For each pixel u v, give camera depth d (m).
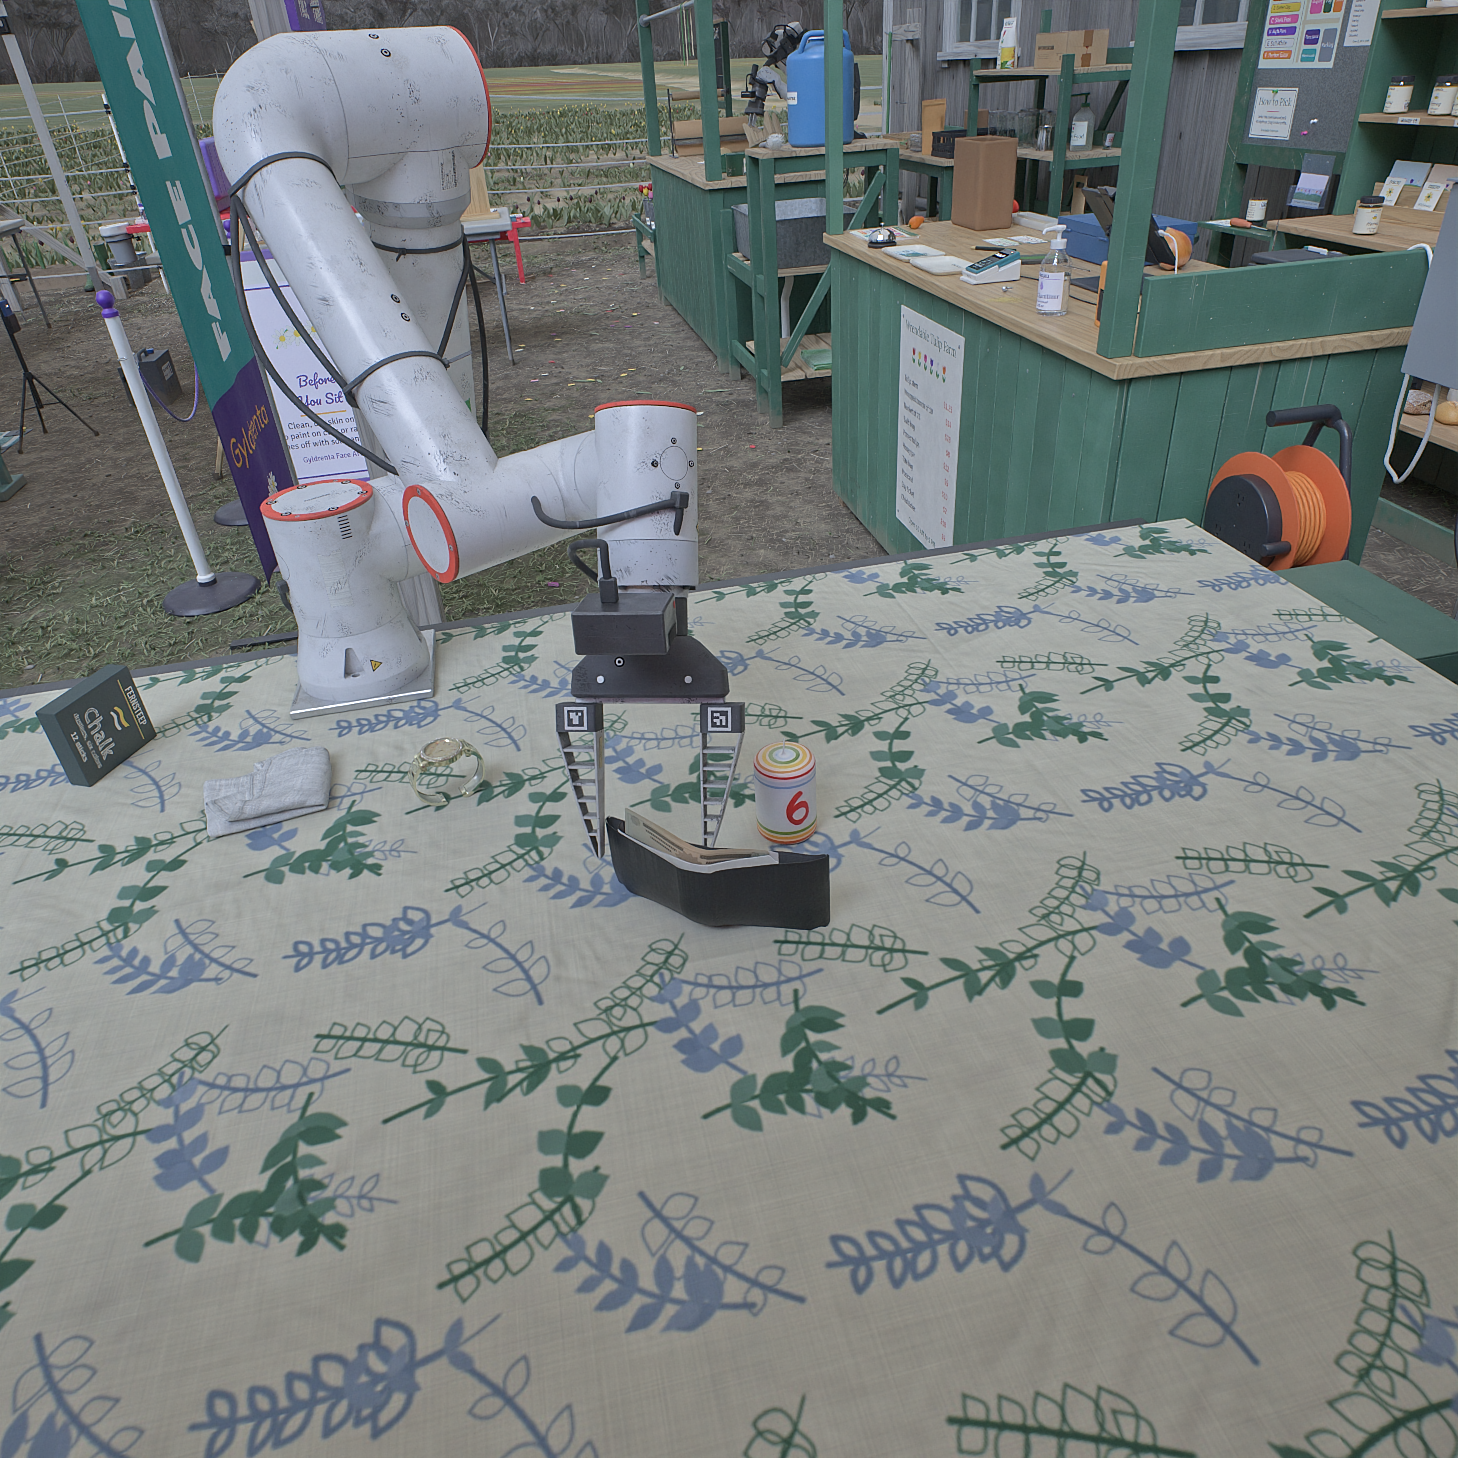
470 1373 0.555
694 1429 0.526
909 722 1.067
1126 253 1.698
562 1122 0.686
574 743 1.072
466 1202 0.641
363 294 0.804
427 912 0.867
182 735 1.133
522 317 6.928
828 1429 0.522
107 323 2.888
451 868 0.914
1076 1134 0.655
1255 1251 0.585
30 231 8.307
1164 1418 0.517
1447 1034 0.701
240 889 0.907
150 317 7.826
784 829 0.901
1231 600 1.250
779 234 4.377
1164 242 2.134
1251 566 1.325
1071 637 1.197
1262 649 1.148
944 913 0.829
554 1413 0.536
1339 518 1.685
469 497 0.785
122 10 2.030
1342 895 0.819
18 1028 0.784
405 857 0.931
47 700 1.218
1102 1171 0.632
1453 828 0.878
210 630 3.149
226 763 1.080
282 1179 0.662
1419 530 3.103
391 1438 0.531
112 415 5.416
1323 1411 0.515
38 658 3.061
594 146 19.089
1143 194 1.653
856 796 0.967
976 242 2.924
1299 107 3.824
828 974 0.782
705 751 0.805
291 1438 0.533
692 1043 0.735
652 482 0.765
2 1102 0.726
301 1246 0.622
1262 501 1.685
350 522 1.077
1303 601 1.237
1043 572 1.347
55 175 4.995
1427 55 3.240
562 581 3.294
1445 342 1.547
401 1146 0.677
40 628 3.196
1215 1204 0.610
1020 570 1.356
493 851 0.930
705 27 4.547
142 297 8.680
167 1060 0.750
